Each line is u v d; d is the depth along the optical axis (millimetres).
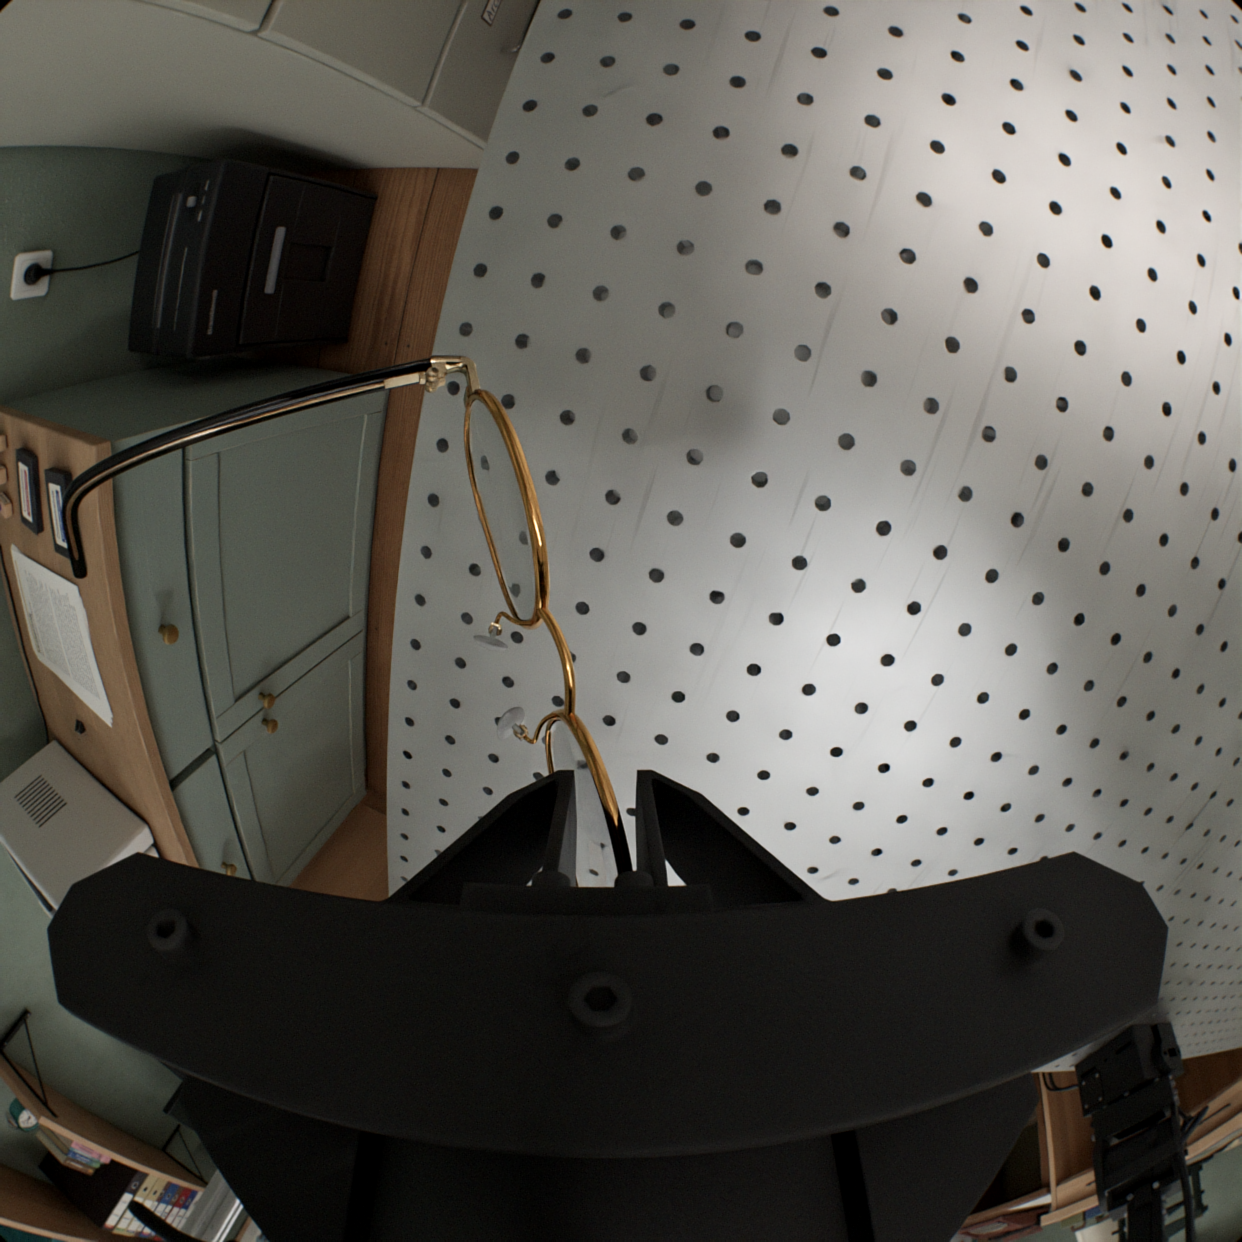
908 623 219
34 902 748
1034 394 170
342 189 799
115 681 581
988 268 155
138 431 509
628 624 248
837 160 153
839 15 121
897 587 214
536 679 271
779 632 234
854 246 166
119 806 725
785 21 128
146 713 619
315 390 105
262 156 724
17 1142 402
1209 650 181
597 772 96
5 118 180
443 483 241
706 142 161
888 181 152
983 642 214
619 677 263
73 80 193
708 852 99
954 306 166
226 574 757
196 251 592
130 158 526
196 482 629
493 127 171
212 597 732
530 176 179
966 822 250
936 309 168
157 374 790
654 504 225
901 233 159
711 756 273
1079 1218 671
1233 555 161
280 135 604
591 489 228
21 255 422
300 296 848
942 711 230
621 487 225
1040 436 175
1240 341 123
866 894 283
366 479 1052
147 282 627
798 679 241
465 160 799
